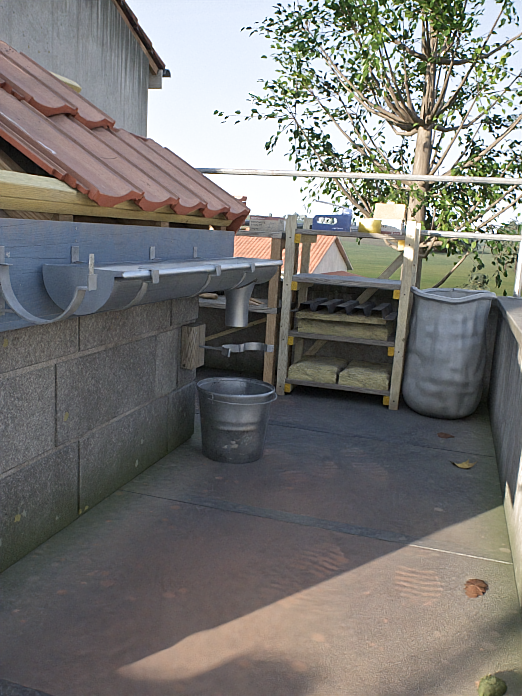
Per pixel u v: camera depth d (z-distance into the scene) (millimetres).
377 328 2810
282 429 2446
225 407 1999
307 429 2458
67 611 1218
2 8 4380
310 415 2658
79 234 1320
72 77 5238
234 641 1159
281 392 2964
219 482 1894
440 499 1863
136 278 1200
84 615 1209
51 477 1461
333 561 1468
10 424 1302
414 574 1432
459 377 2594
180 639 1155
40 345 1372
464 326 2602
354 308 2775
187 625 1198
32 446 1382
